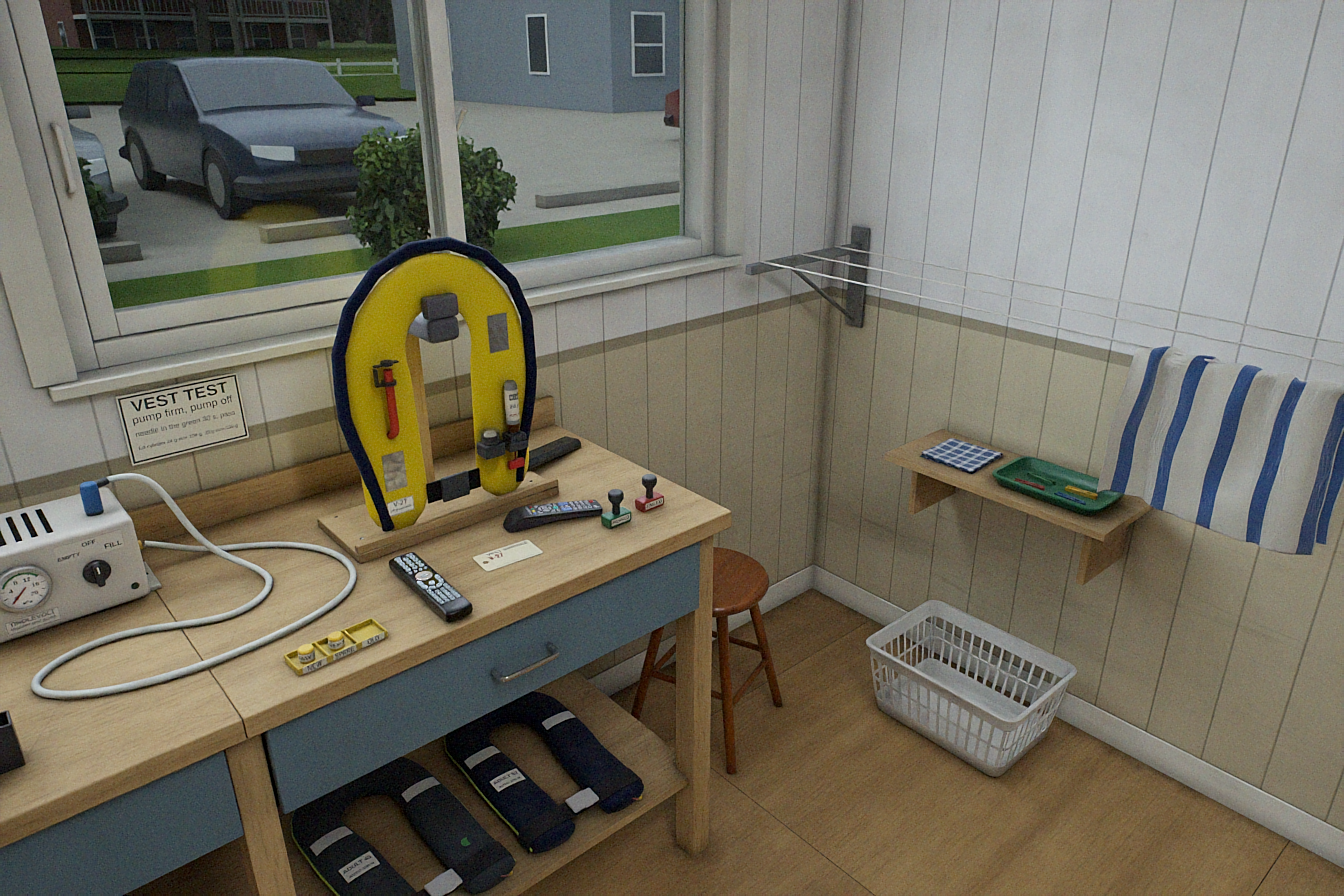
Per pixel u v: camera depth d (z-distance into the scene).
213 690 1.306
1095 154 2.118
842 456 2.943
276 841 1.377
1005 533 2.561
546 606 1.559
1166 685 2.321
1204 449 1.680
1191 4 1.898
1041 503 2.197
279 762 1.321
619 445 2.413
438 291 1.604
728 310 2.536
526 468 1.849
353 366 1.544
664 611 1.783
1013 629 2.623
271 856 1.379
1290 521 1.601
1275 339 1.940
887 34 2.437
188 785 1.239
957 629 2.775
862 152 2.591
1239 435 1.638
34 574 1.385
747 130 2.389
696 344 2.492
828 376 2.901
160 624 1.436
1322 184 1.809
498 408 1.758
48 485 1.569
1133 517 2.143
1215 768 2.275
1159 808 2.272
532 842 1.851
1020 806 2.278
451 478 1.729
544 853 1.867
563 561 1.634
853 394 2.843
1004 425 2.476
